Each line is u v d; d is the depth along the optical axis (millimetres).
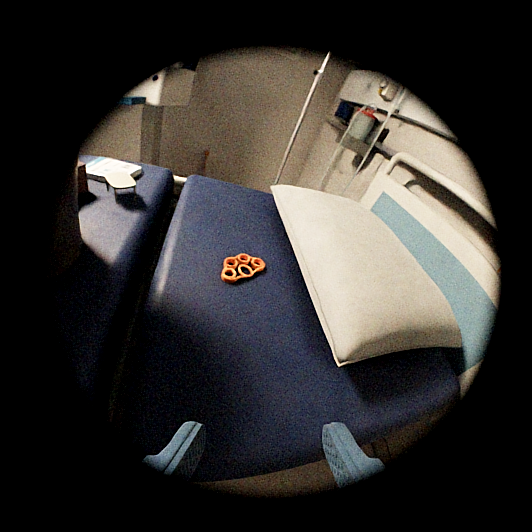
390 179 818
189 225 496
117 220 421
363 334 305
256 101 1527
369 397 335
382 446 812
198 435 88
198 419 235
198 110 1504
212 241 484
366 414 311
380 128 1005
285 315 403
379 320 323
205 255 443
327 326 332
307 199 559
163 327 302
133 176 556
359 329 308
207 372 280
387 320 327
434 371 434
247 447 230
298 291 466
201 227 507
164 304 329
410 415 335
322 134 1731
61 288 274
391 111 859
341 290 351
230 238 517
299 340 373
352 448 74
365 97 1128
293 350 354
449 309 422
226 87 1415
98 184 486
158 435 206
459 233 552
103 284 312
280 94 1511
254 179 2032
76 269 307
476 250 499
